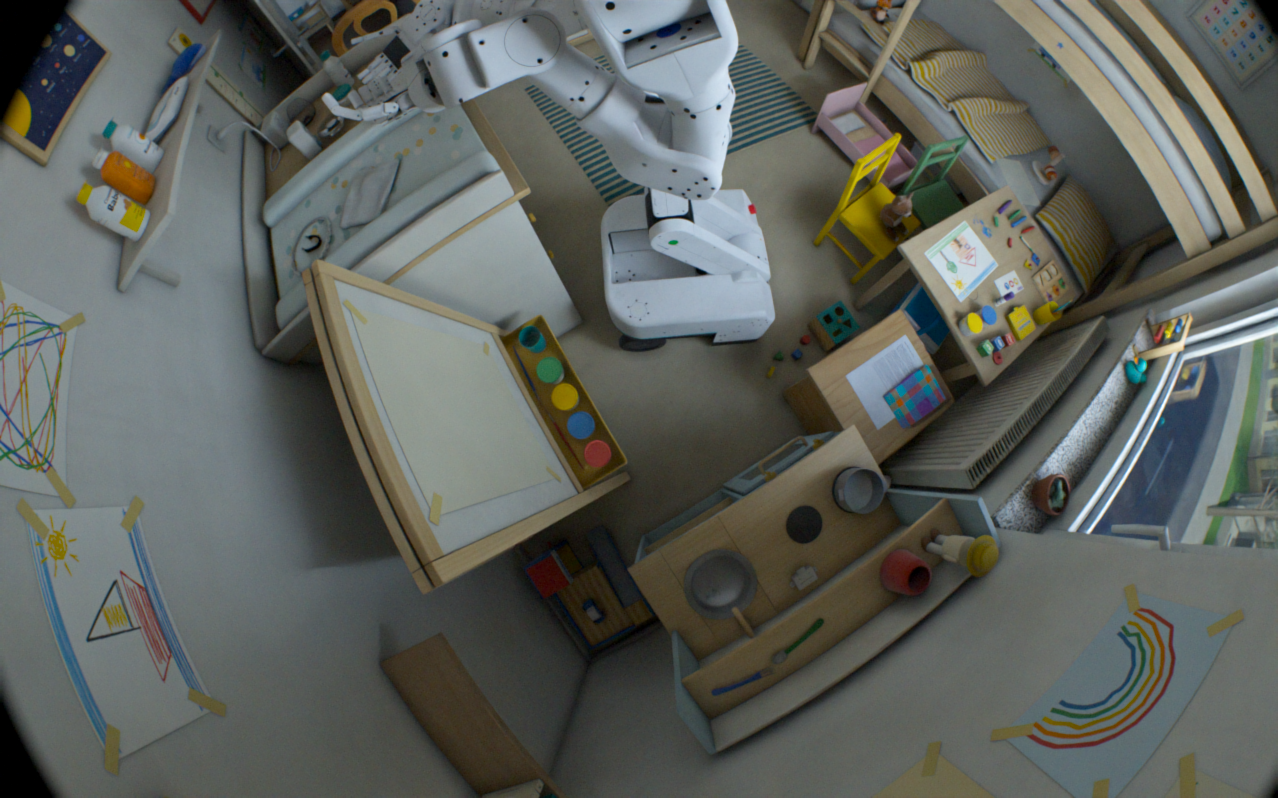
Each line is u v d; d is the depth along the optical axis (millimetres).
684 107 424
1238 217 376
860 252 1800
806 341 1707
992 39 1417
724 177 1842
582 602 1495
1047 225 1372
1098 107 735
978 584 666
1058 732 271
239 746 252
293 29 1312
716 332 1506
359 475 905
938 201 1515
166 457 367
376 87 437
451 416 791
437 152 815
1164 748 123
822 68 1962
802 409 1559
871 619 773
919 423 1295
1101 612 367
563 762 861
